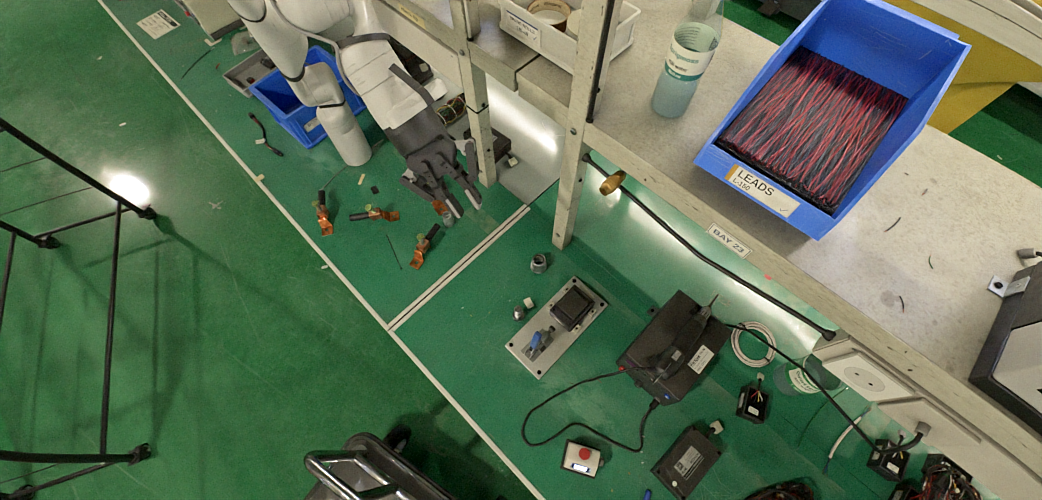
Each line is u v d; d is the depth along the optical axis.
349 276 1.126
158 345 1.843
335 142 1.191
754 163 0.596
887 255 0.587
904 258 0.585
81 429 1.688
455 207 0.641
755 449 0.934
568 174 0.855
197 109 1.402
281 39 0.799
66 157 2.320
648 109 0.711
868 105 0.641
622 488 0.901
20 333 1.867
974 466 0.578
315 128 1.293
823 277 0.573
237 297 1.943
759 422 0.930
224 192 2.207
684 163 0.660
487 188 1.250
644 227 1.190
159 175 2.259
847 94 0.649
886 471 0.879
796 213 0.558
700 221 0.661
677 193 0.655
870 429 0.951
